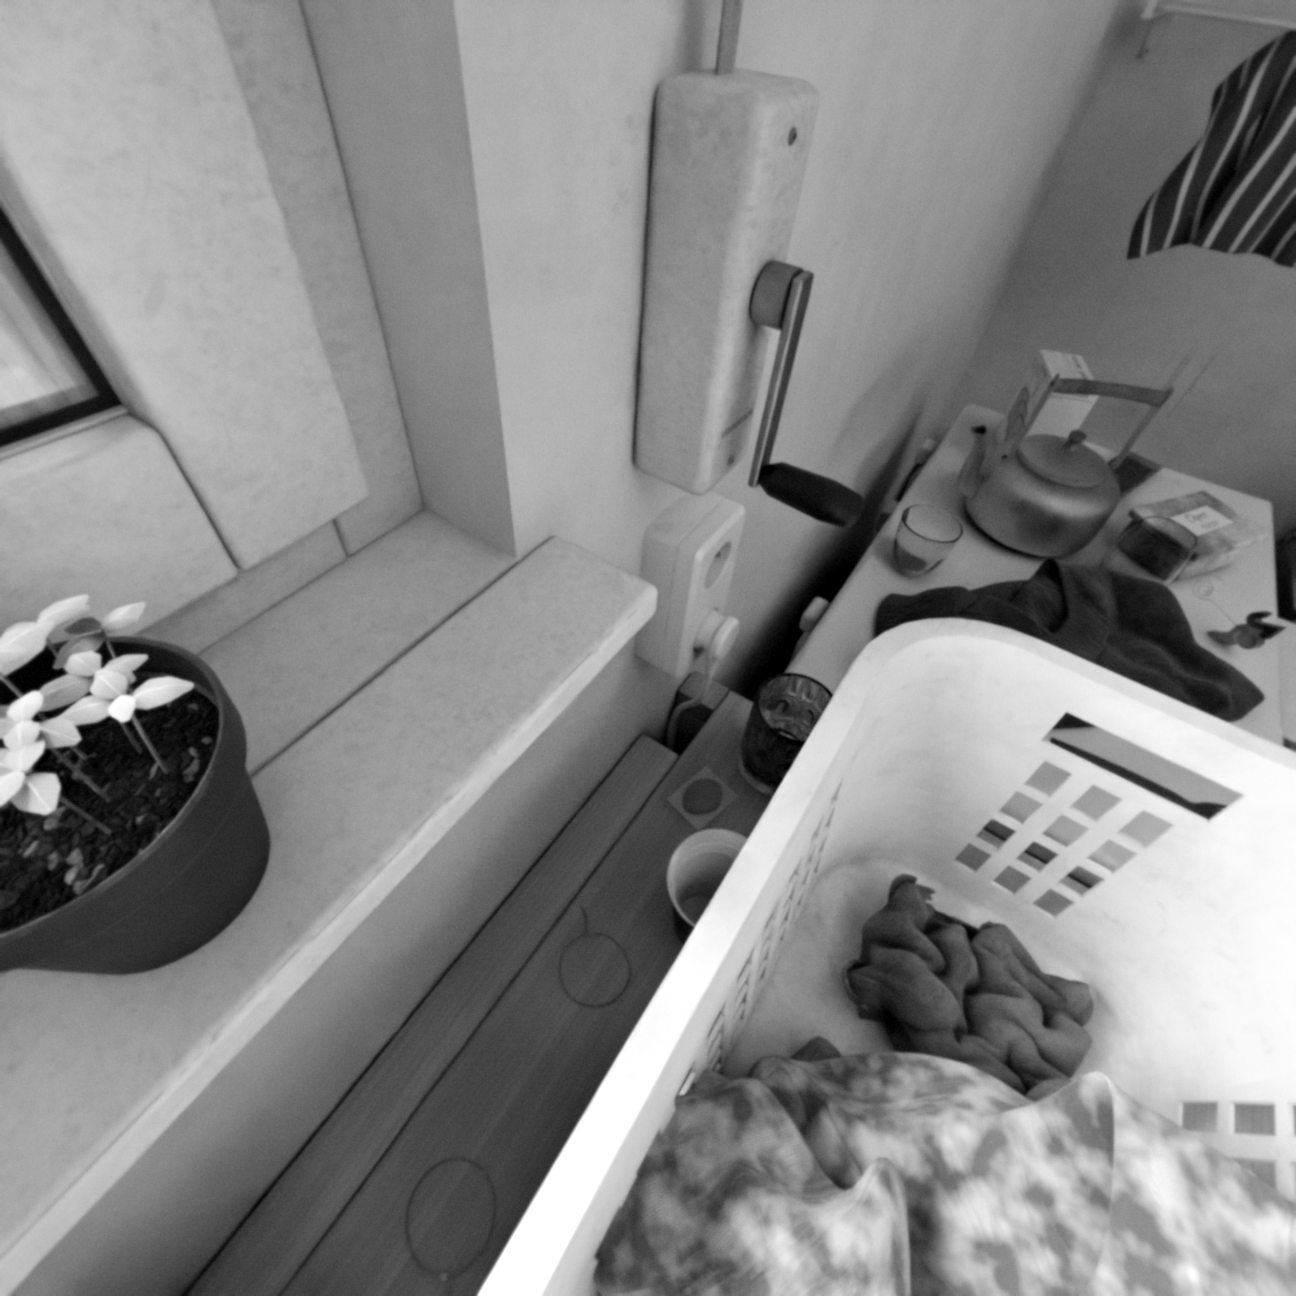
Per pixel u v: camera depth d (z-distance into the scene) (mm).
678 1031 268
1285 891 413
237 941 199
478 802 420
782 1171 313
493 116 198
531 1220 226
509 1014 492
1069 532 919
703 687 574
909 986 467
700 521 452
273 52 197
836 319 589
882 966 491
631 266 292
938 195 690
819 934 544
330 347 257
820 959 531
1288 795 389
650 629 510
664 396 335
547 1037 483
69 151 157
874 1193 288
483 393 263
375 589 305
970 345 1648
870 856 590
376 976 410
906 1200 333
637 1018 496
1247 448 1609
